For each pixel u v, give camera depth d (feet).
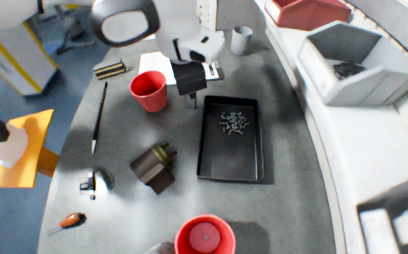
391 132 0.514
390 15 0.516
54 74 6.083
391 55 0.545
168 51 0.928
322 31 0.627
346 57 0.746
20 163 1.376
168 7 0.679
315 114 1.226
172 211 1.147
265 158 1.374
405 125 0.531
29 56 4.541
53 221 1.008
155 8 0.667
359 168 0.443
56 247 0.888
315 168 1.293
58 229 0.977
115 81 1.931
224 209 1.153
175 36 0.830
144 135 1.512
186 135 1.511
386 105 0.594
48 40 8.963
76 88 5.794
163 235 1.043
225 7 3.234
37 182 3.625
